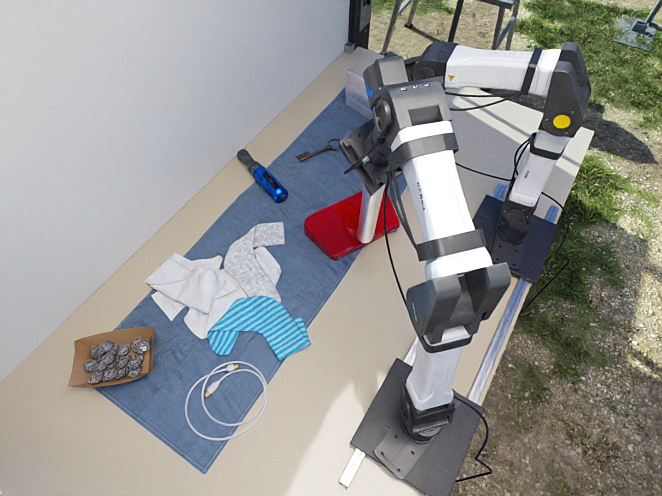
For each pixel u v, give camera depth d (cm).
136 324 94.4
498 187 114.2
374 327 94.4
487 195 111.8
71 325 94.3
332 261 103.5
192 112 99.4
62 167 77.1
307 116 132.1
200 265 101.9
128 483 77.7
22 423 83.2
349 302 97.7
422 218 50.1
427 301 48.1
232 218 110.4
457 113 133.3
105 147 83.1
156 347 91.6
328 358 90.6
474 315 51.9
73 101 73.2
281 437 82.1
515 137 127.6
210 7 89.7
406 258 104.2
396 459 76.8
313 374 88.7
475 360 90.5
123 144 86.5
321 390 86.9
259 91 118.3
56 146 74.3
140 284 99.9
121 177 90.0
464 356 91.0
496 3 213.4
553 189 116.6
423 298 49.2
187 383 87.4
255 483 77.8
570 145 125.9
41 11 62.6
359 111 132.0
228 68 103.1
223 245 105.9
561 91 67.9
